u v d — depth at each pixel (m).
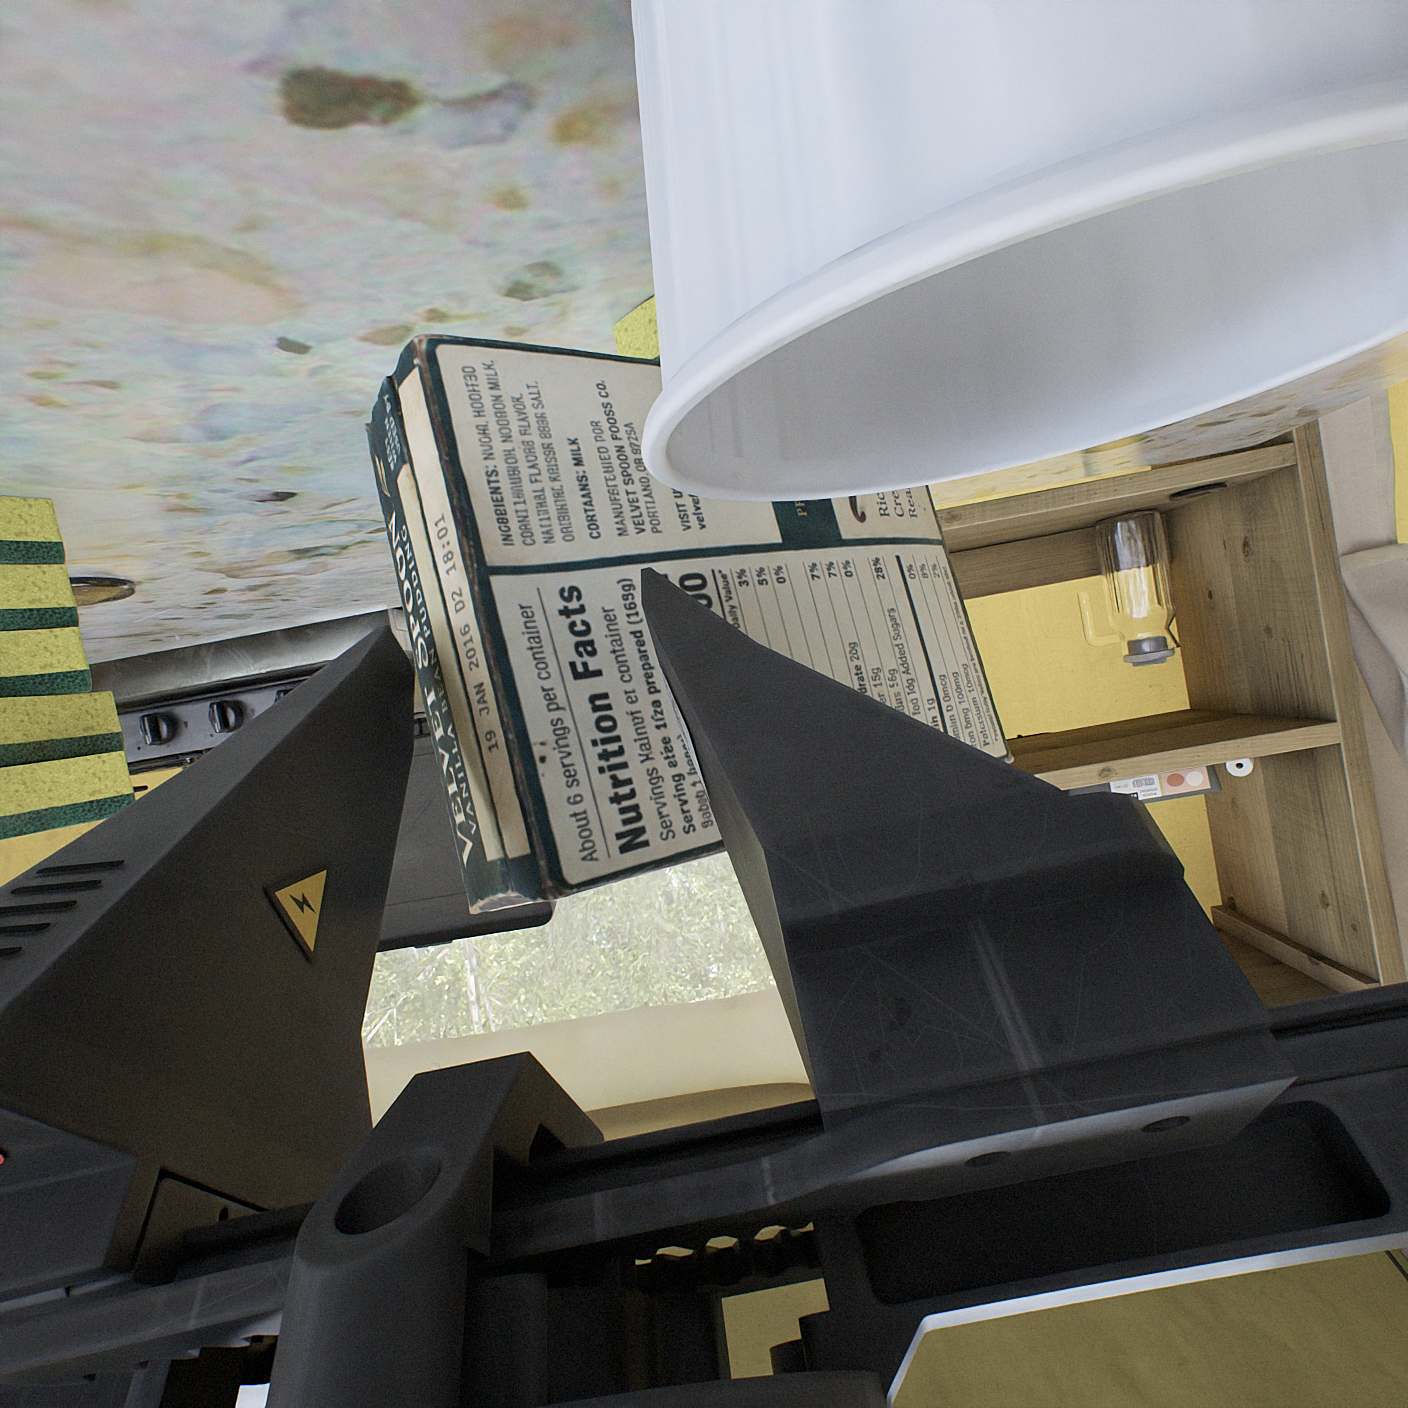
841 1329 0.061
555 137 0.181
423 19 0.146
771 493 0.099
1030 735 1.564
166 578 0.528
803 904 0.057
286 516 0.436
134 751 0.997
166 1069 0.075
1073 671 1.598
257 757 0.093
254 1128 0.085
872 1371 0.058
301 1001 0.095
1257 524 1.234
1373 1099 0.066
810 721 0.075
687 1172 0.071
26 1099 0.062
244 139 0.167
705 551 0.142
